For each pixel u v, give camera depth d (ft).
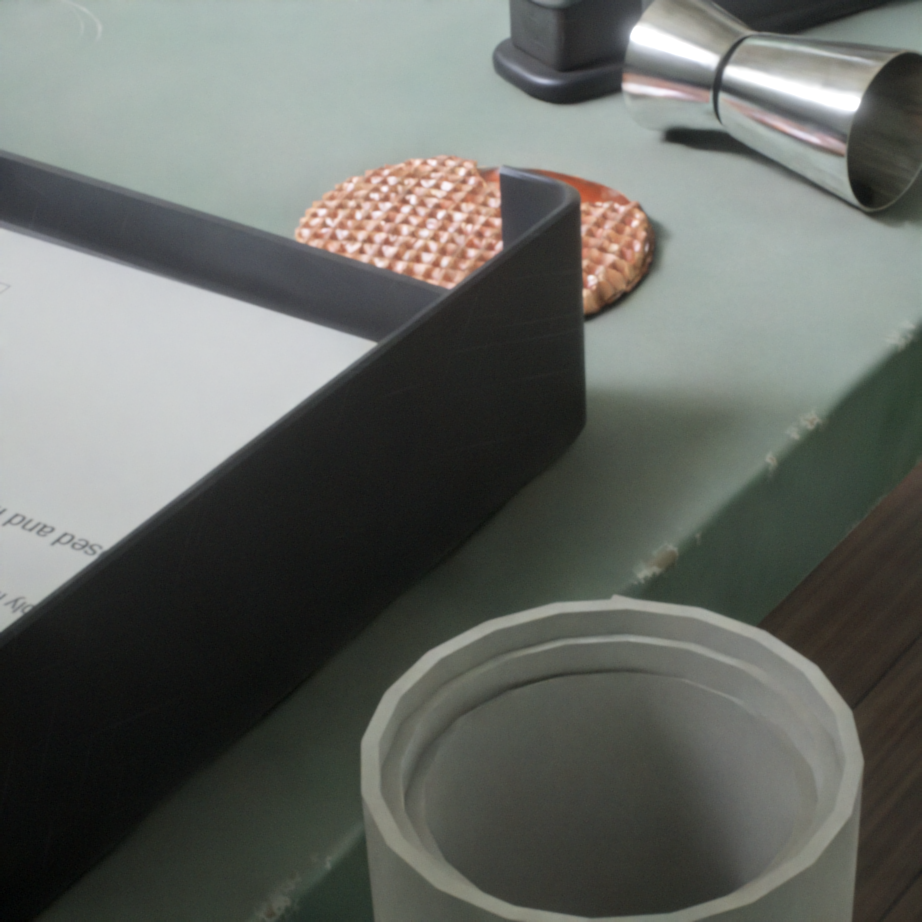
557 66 2.207
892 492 6.004
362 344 1.826
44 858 1.363
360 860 1.438
